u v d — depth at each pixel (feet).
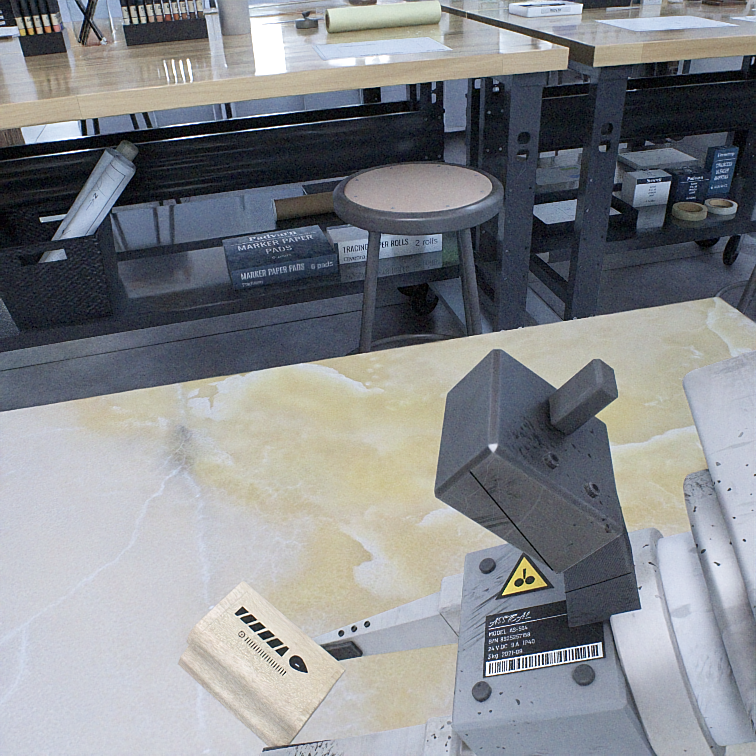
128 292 6.433
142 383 7.227
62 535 1.979
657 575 0.647
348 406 2.444
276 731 0.863
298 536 1.940
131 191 6.588
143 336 8.058
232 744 1.448
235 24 5.951
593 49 4.741
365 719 1.484
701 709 0.609
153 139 6.860
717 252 9.304
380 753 0.752
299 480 2.134
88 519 2.029
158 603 1.765
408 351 2.732
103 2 11.262
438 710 1.493
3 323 6.040
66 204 6.414
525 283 5.763
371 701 1.518
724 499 0.554
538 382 0.610
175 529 1.982
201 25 5.852
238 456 2.242
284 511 2.025
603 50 4.745
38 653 1.651
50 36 5.616
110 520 2.022
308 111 7.106
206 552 1.904
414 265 6.632
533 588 0.745
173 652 1.642
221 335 7.992
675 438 2.218
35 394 7.145
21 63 5.346
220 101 4.295
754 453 0.572
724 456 0.587
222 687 0.883
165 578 1.833
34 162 6.222
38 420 2.456
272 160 6.781
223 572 1.843
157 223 7.904
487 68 4.611
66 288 5.811
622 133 7.594
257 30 6.186
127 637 1.682
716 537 0.592
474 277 4.678
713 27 5.313
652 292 8.408
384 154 7.012
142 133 6.803
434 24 5.965
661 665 0.607
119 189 5.609
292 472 2.166
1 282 5.625
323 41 5.385
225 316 8.373
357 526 1.963
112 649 1.655
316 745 0.812
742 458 0.575
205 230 7.645
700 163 8.896
